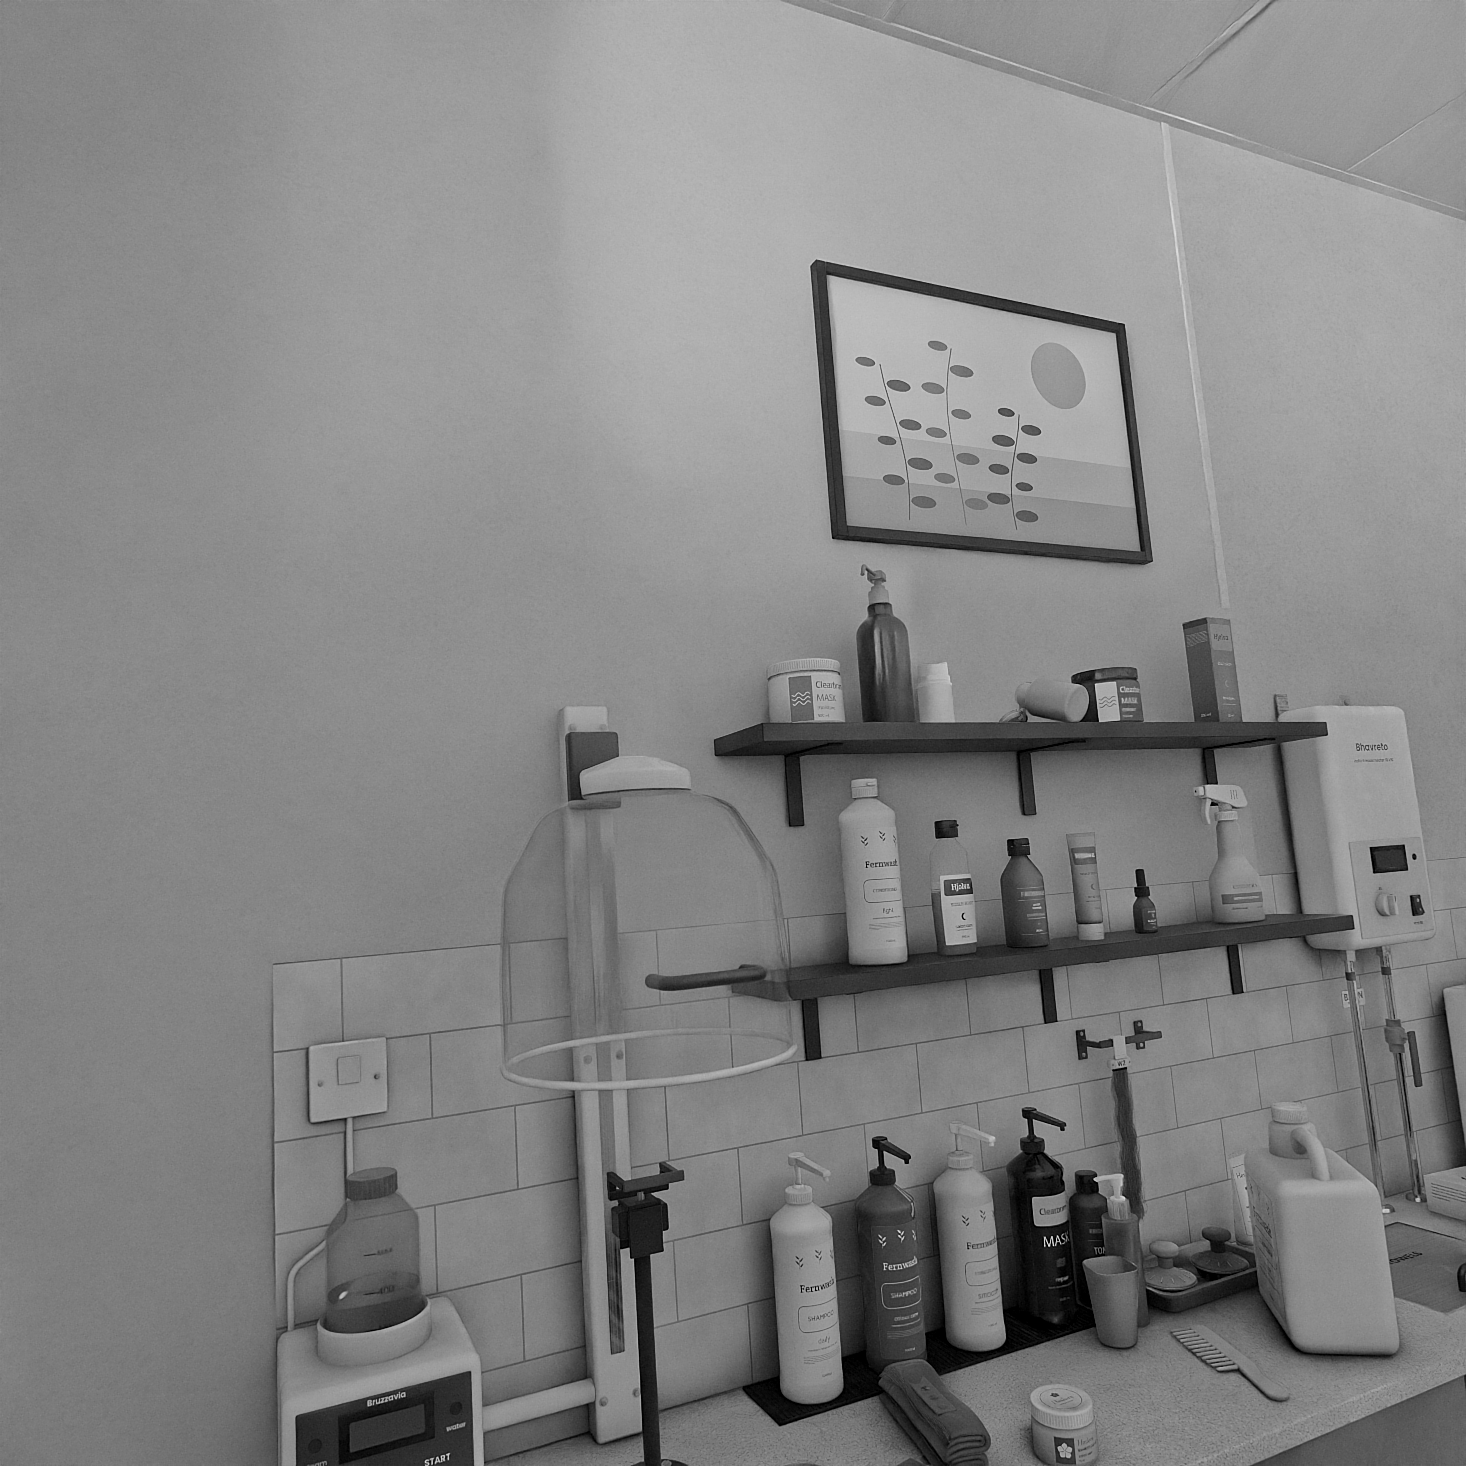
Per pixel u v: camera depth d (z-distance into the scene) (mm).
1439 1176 1850
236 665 1263
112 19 1309
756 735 1382
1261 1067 1852
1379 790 1930
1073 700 1597
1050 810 1748
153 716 1219
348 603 1327
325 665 1305
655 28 1642
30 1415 1082
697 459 1565
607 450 1506
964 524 1742
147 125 1308
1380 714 1962
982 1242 1448
